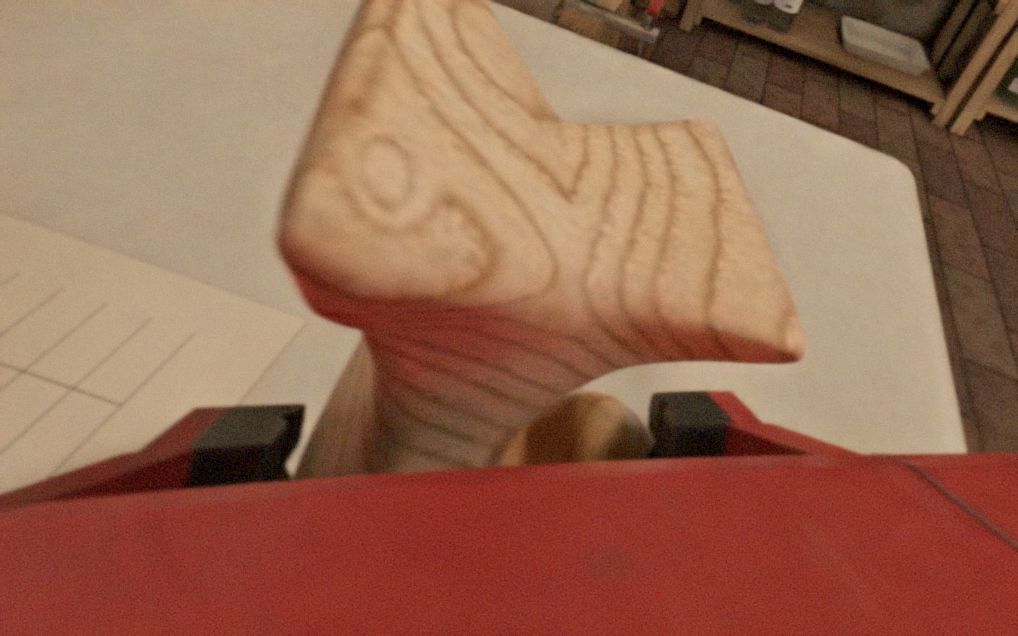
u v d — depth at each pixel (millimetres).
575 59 316
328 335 172
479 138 58
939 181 1772
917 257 261
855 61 2062
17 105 211
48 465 138
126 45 245
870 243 259
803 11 2303
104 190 192
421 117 51
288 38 272
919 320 232
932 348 223
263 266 184
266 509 51
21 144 199
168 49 249
